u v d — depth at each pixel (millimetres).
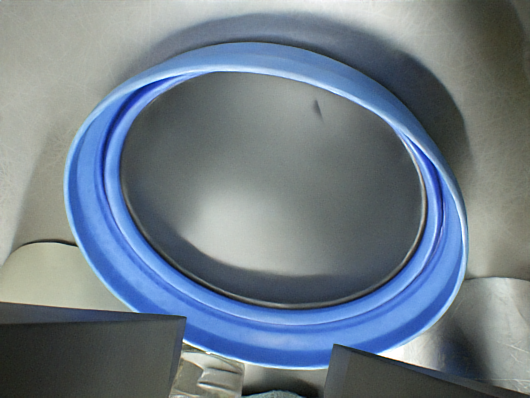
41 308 57
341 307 281
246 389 370
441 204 219
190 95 216
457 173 220
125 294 270
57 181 268
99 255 260
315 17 188
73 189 230
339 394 90
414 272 246
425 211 233
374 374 77
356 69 198
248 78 206
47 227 294
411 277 248
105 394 59
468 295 251
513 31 178
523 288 247
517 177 216
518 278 252
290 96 207
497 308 240
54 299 270
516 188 219
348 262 262
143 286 281
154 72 179
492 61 187
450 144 212
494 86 192
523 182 217
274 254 266
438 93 198
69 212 231
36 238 303
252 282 286
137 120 230
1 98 240
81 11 204
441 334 245
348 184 229
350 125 211
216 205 251
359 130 212
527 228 232
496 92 194
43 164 262
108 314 67
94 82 224
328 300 286
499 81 191
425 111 204
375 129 210
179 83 214
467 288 254
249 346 290
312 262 266
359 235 248
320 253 260
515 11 174
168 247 282
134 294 276
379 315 268
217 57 174
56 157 258
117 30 206
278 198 240
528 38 179
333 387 96
